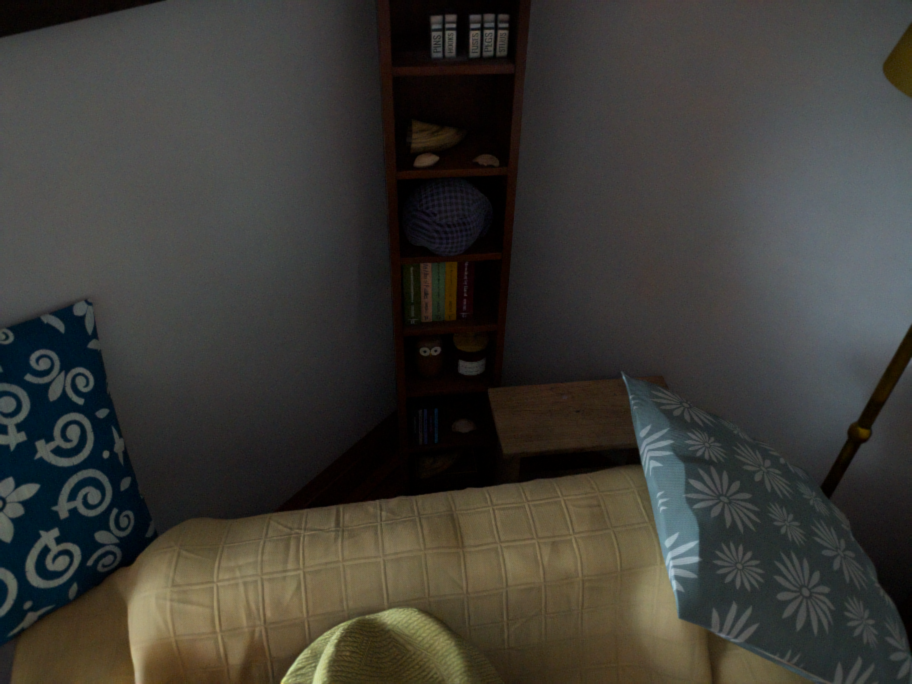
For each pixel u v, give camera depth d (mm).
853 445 1148
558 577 930
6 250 938
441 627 620
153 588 878
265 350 1429
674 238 1383
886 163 1085
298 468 1696
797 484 1023
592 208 1469
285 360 1492
